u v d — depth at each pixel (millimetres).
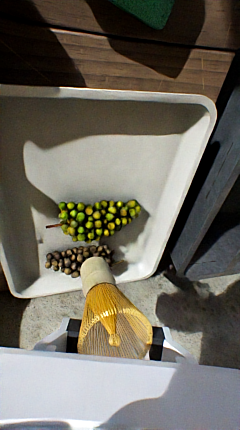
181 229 546
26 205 393
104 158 368
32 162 345
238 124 369
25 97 286
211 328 560
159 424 108
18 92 249
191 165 376
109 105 317
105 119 328
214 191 430
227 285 654
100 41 271
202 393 124
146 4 235
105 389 120
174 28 280
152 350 176
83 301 564
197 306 596
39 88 252
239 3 285
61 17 250
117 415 109
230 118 385
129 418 108
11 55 260
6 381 119
